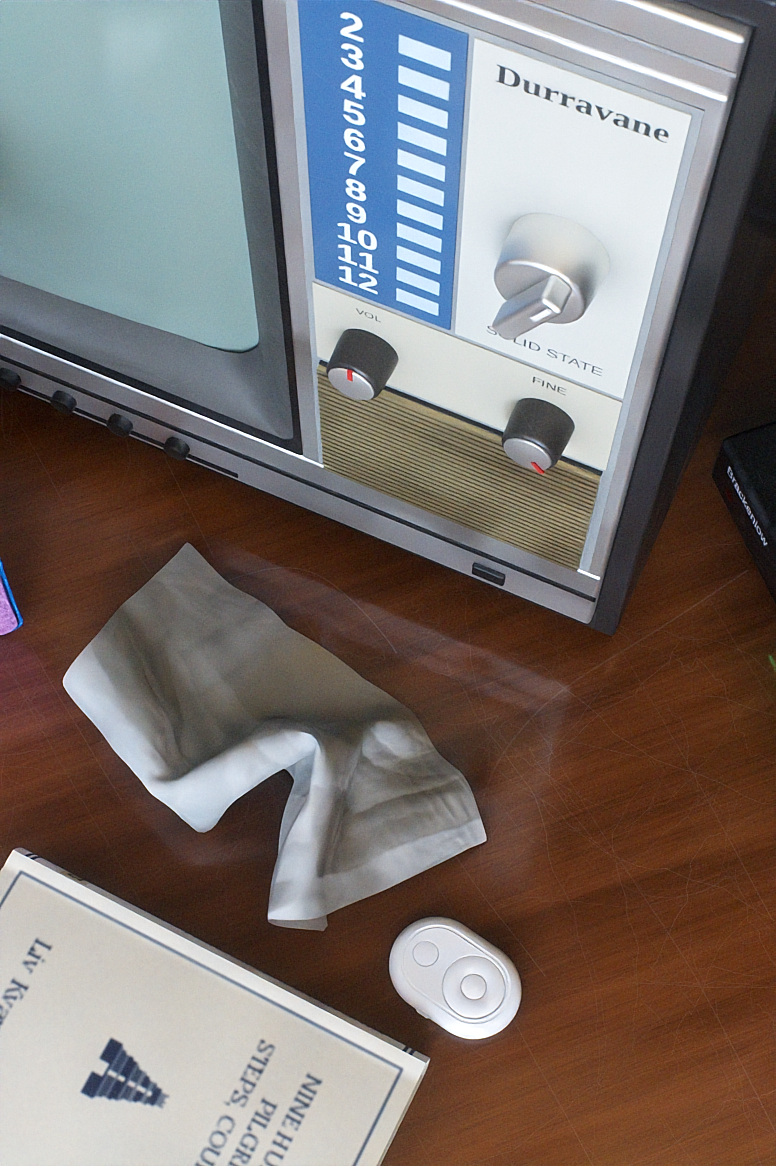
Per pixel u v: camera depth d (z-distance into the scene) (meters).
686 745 0.864
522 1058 0.807
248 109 0.610
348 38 0.542
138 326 0.816
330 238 0.644
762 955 0.825
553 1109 0.798
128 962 0.795
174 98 0.648
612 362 0.635
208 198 0.700
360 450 0.774
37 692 0.875
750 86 0.494
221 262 0.740
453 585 0.897
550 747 0.864
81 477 0.920
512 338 0.591
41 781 0.857
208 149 0.670
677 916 0.832
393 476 0.782
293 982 0.820
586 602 0.821
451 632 0.887
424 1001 0.804
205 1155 0.763
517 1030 0.812
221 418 0.822
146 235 0.737
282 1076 0.776
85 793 0.855
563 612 0.841
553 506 0.743
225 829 0.848
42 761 0.861
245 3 0.558
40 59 0.652
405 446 0.752
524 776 0.858
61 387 0.864
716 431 0.930
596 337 0.625
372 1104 0.771
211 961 0.795
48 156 0.706
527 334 0.643
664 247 0.566
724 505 0.914
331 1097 0.772
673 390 0.644
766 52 0.481
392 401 0.723
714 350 0.694
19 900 0.805
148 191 0.707
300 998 0.789
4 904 0.805
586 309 0.581
